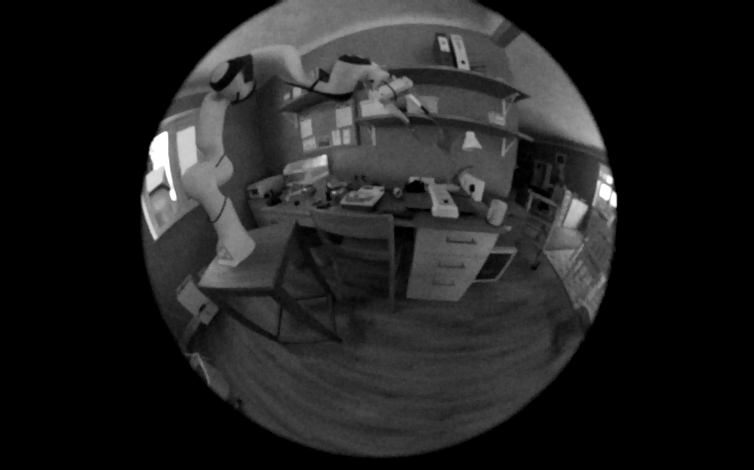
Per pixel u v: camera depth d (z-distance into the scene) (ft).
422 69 1.433
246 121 2.826
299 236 1.907
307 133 3.383
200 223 1.842
